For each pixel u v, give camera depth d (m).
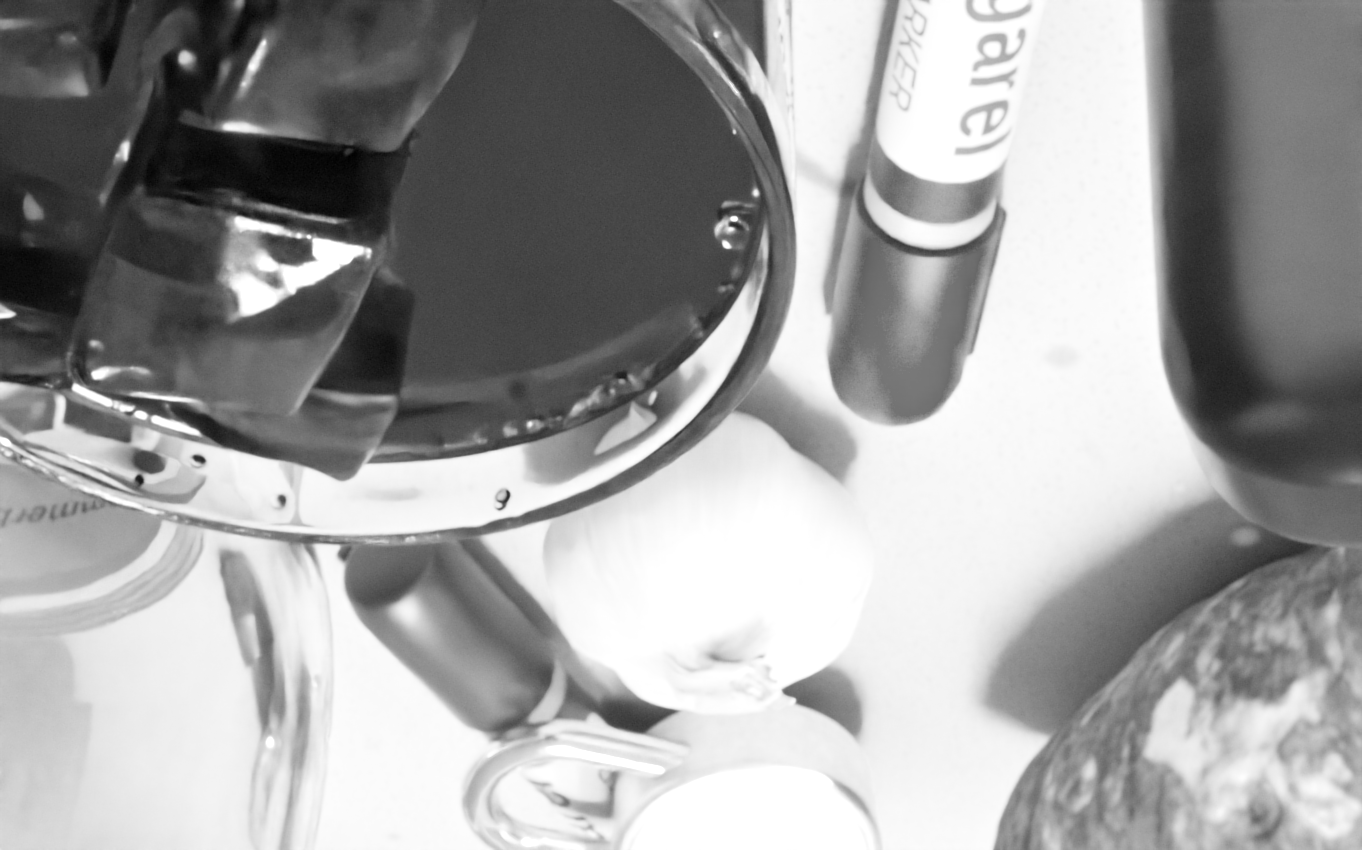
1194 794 0.468
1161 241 0.299
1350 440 0.276
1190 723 0.472
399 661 0.512
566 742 0.517
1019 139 0.431
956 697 0.544
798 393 0.479
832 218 0.446
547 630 0.535
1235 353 0.284
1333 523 0.283
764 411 0.483
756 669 0.456
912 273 0.424
